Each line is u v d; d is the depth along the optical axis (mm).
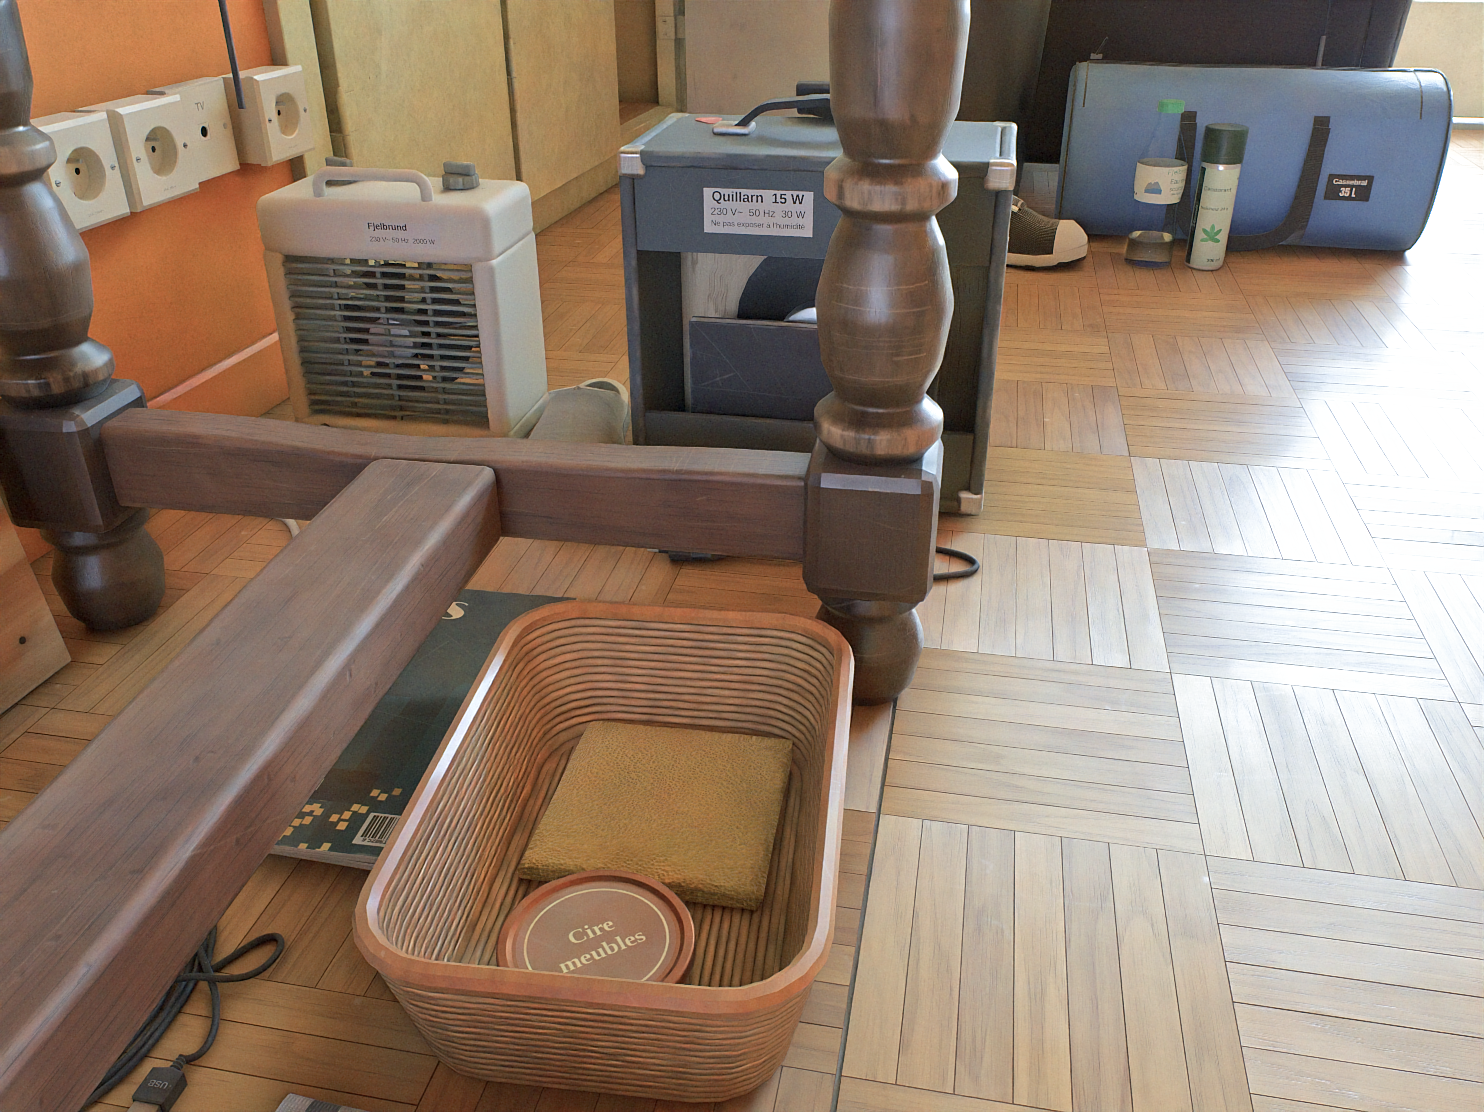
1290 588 937
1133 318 1507
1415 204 1670
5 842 479
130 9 1027
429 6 1446
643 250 1001
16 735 786
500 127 1661
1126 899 654
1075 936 632
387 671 638
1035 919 642
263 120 1148
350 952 626
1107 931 635
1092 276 1664
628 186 955
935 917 644
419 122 1454
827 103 968
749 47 2314
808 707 737
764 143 961
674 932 579
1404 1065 562
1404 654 857
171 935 469
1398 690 819
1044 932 634
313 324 1158
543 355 1205
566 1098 550
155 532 1030
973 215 917
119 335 1058
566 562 980
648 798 694
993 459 1147
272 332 1265
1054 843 692
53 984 417
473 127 1586
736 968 604
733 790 703
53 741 781
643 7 2415
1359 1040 574
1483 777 740
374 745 750
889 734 784
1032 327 1479
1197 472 1119
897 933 634
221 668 579
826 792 597
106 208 971
